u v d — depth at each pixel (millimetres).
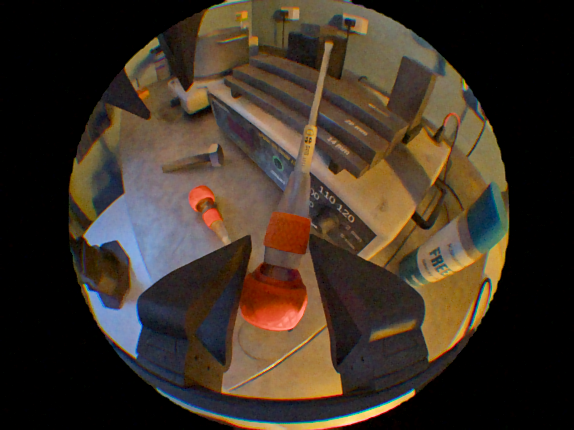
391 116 185
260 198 325
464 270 266
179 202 317
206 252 278
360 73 575
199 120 430
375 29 366
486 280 233
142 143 398
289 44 263
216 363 58
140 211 305
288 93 214
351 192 200
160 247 276
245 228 299
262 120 253
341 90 205
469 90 230
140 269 392
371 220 188
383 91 467
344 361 60
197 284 59
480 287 240
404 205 196
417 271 213
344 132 186
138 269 392
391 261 280
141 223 294
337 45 242
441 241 171
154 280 249
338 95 197
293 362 209
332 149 190
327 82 214
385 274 64
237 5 503
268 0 471
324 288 92
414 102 195
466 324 205
